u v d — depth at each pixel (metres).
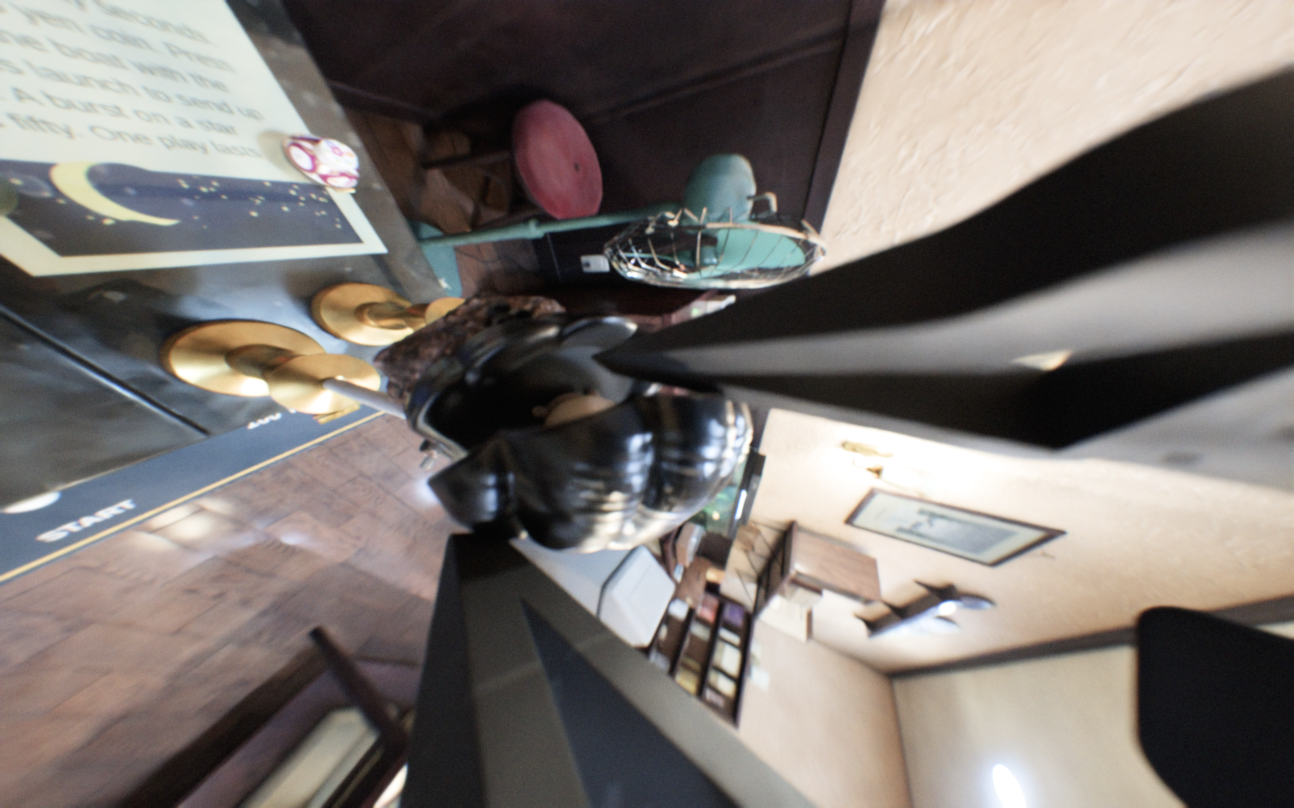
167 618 0.622
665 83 0.704
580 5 0.455
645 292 1.006
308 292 0.273
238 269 0.236
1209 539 0.856
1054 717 1.378
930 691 2.130
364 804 0.552
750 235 0.351
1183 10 0.431
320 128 0.256
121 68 0.181
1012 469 0.971
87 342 0.192
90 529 0.250
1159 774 0.058
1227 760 0.053
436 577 1.186
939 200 0.656
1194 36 0.439
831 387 0.051
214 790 0.629
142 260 0.201
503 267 1.122
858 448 1.169
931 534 1.296
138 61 0.185
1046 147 0.554
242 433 0.311
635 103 0.770
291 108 0.240
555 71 0.619
